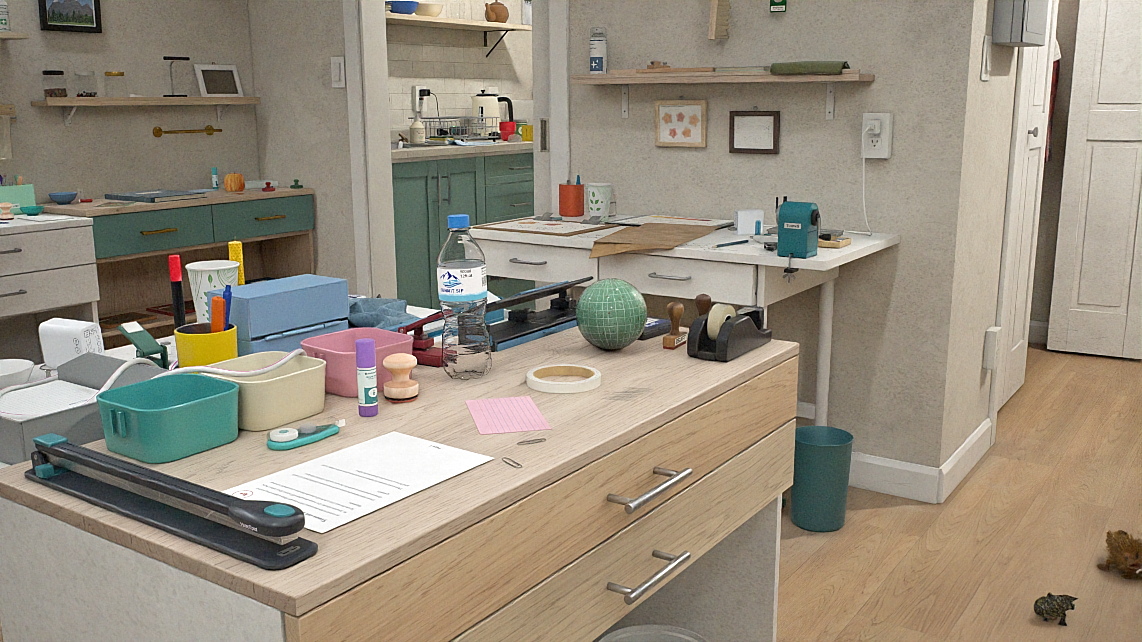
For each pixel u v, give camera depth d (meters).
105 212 3.323
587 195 3.324
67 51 3.500
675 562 1.135
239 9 4.045
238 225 3.762
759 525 1.539
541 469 0.972
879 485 2.920
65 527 0.894
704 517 1.270
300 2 3.908
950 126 2.652
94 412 1.089
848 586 2.363
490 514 0.905
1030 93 3.458
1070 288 4.406
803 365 3.002
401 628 0.823
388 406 1.173
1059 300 4.436
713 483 1.280
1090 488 2.944
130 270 3.765
